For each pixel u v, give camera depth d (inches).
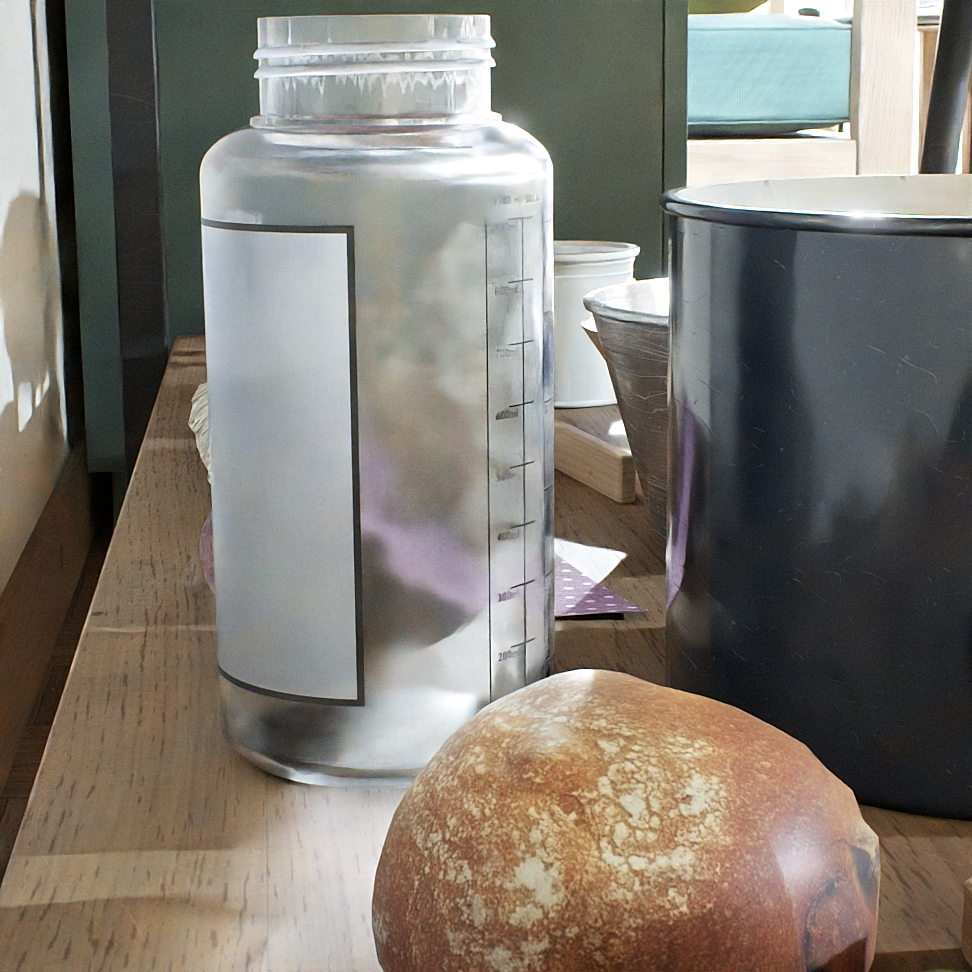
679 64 62.24
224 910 19.03
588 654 27.13
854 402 20.70
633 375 32.19
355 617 21.53
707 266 22.13
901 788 21.14
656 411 32.00
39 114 57.87
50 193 60.17
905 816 21.22
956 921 18.62
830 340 20.76
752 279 21.43
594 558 32.36
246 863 20.15
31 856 20.38
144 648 27.62
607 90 62.13
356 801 21.81
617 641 27.72
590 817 15.90
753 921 15.71
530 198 21.56
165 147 61.23
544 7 61.48
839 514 21.00
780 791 16.37
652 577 31.14
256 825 21.15
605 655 27.07
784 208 26.48
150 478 39.00
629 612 28.72
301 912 18.97
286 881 19.69
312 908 19.06
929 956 17.90
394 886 16.42
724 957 15.68
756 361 21.53
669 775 16.09
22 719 46.00
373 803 21.75
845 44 92.40
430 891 16.07
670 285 23.63
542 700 17.00
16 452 50.39
